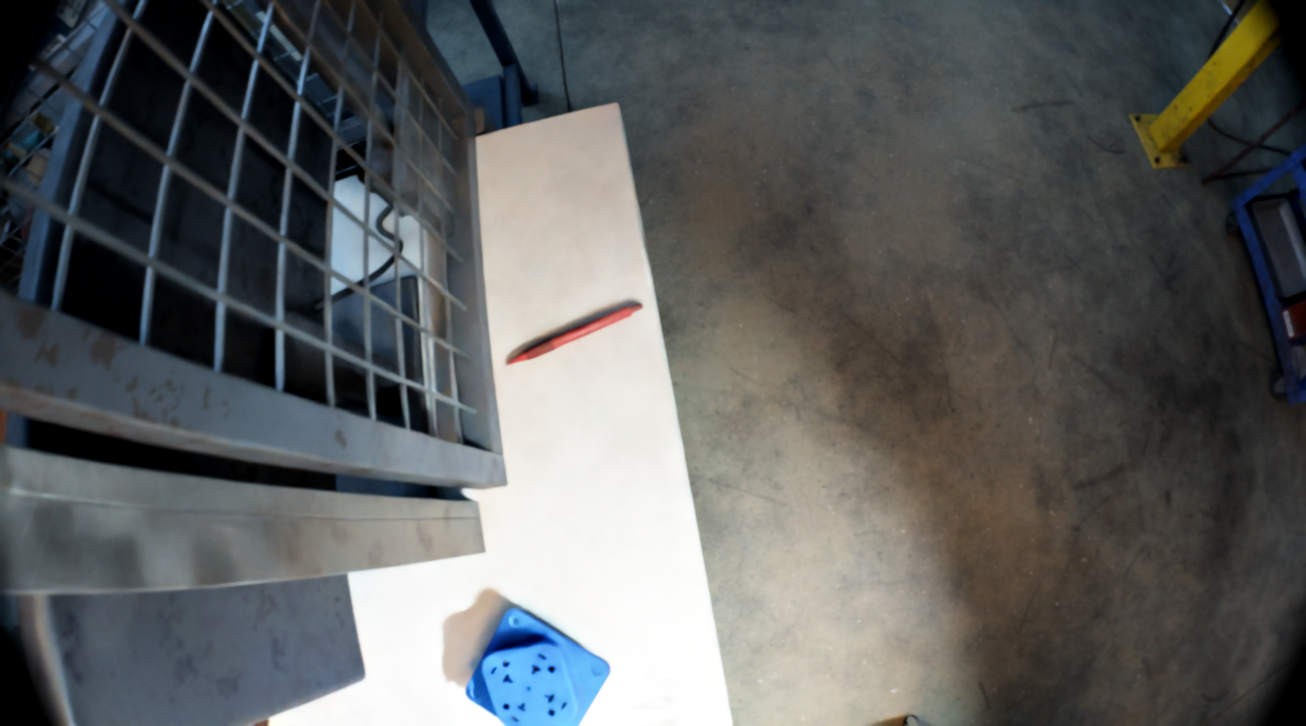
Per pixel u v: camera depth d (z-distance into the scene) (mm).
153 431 180
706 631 546
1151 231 1590
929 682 1405
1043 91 1727
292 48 836
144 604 241
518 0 1984
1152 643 1328
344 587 458
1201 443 1434
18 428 184
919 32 1810
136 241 282
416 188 526
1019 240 1629
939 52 1786
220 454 239
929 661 1418
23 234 927
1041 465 1493
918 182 1693
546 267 634
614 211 640
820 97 1780
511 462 596
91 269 242
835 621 1470
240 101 398
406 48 524
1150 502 1424
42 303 203
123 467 182
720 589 1517
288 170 316
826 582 1494
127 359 165
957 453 1527
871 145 1731
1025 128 1703
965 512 1492
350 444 323
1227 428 1428
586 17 1930
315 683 377
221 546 234
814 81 1794
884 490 1528
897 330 1611
